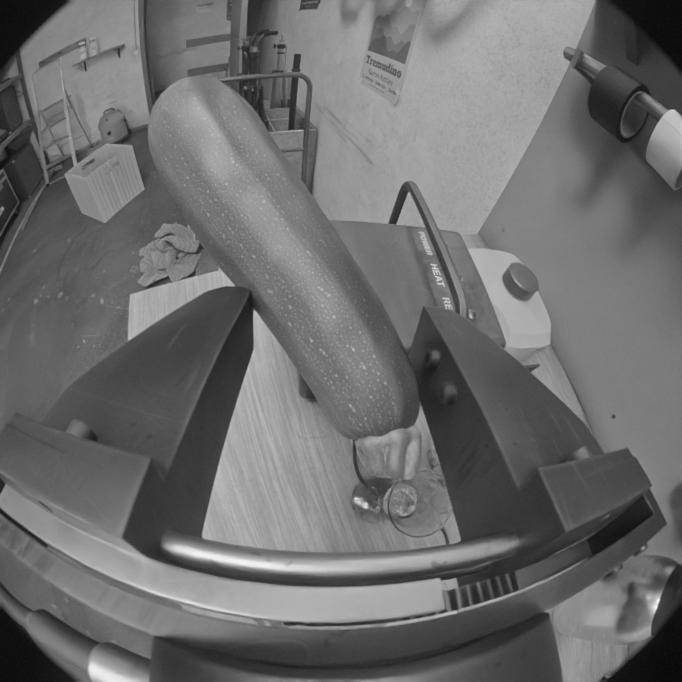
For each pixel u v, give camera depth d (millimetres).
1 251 1345
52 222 1564
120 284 1384
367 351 86
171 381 54
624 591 138
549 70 259
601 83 145
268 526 280
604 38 121
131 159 1526
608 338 343
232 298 87
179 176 86
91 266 1412
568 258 388
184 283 415
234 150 83
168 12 1942
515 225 479
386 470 90
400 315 268
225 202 84
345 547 279
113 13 895
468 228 620
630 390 308
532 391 67
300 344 89
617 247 291
